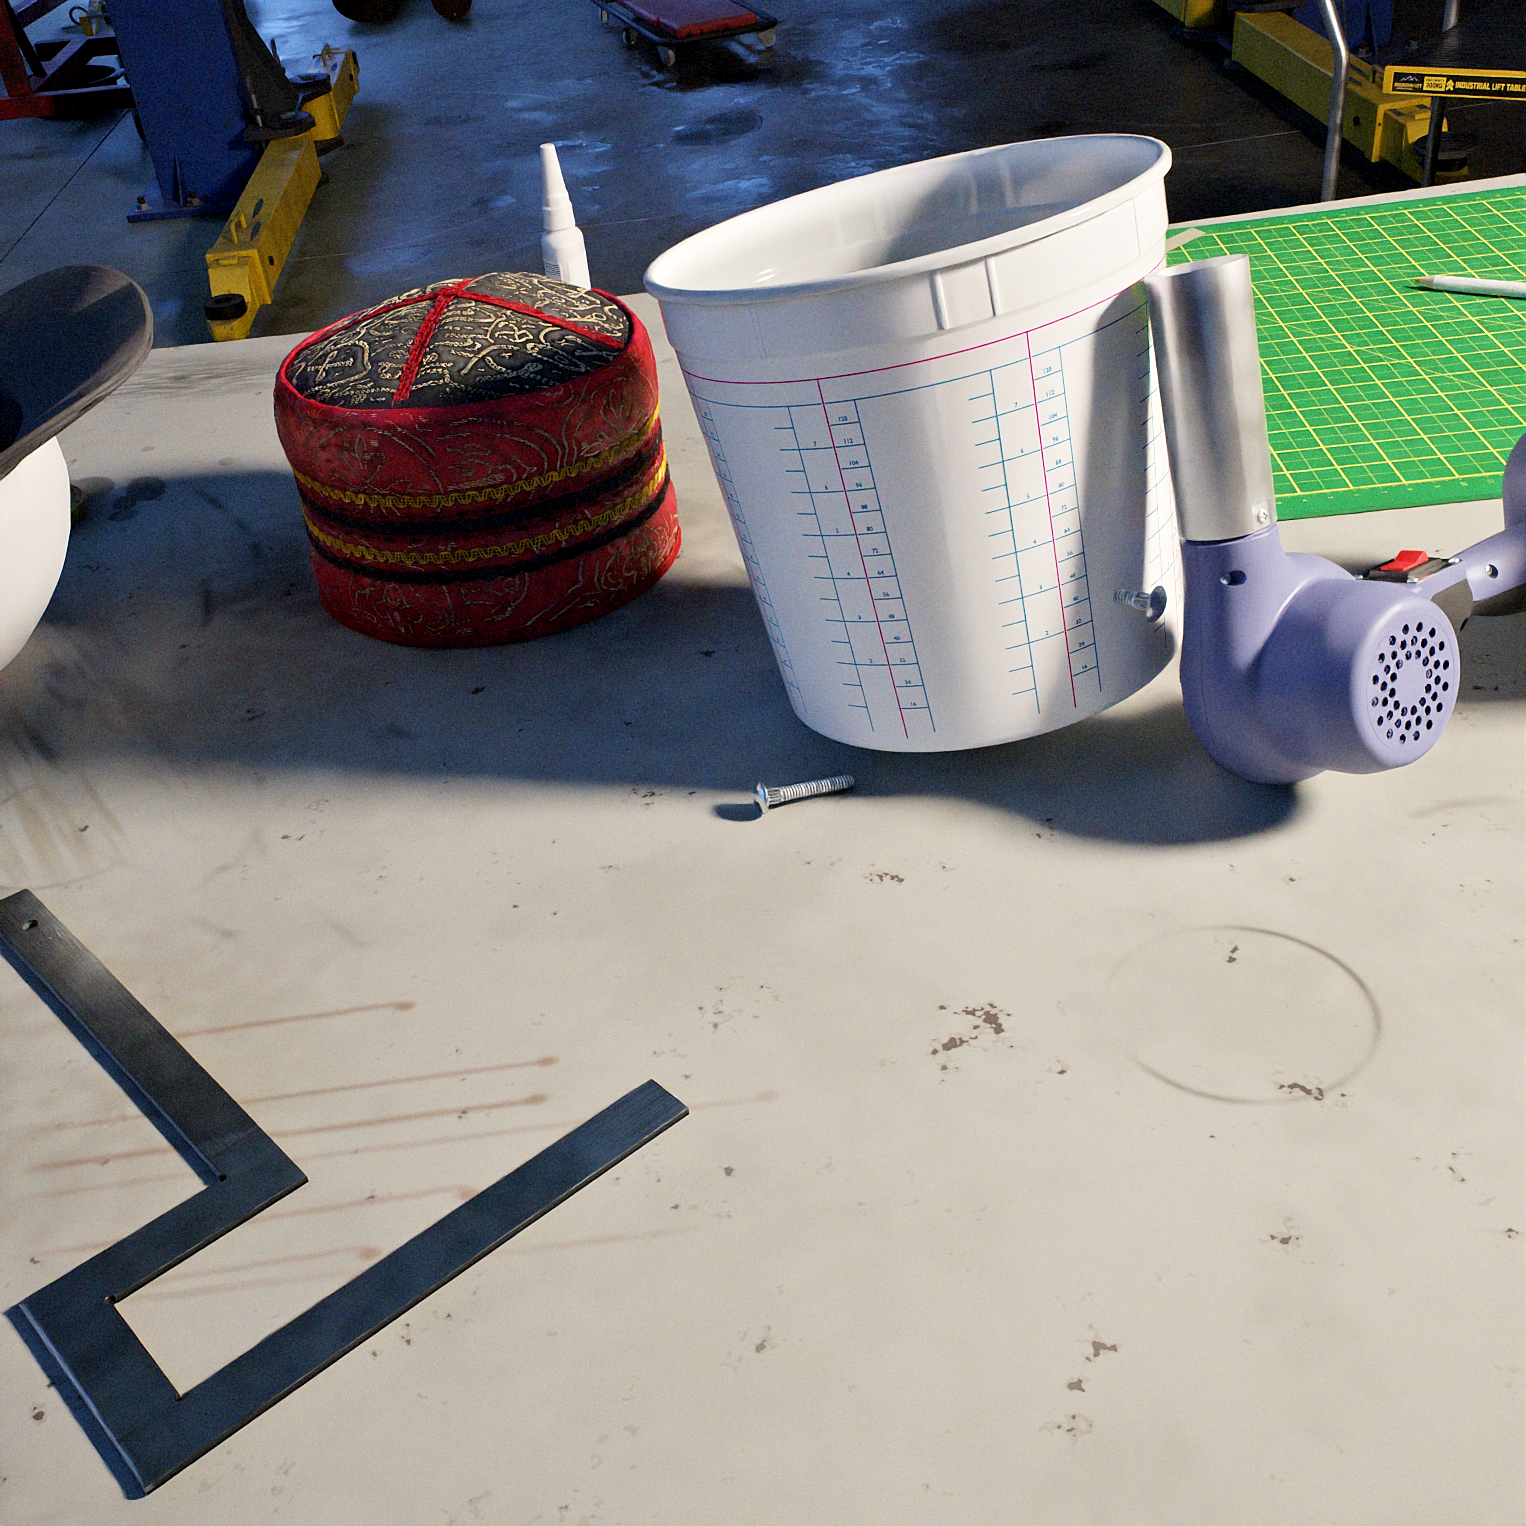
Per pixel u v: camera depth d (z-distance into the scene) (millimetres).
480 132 5455
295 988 656
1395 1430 465
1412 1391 474
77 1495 488
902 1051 596
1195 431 632
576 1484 474
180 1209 565
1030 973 623
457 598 844
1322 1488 454
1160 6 5878
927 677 684
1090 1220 529
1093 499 658
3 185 5414
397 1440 491
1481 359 1012
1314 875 653
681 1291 522
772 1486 467
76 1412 511
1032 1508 456
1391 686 637
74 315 820
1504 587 710
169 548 988
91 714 842
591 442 829
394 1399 502
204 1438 494
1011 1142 558
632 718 791
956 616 667
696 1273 527
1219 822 685
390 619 861
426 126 5578
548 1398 497
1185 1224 525
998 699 685
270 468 1070
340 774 776
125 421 1156
